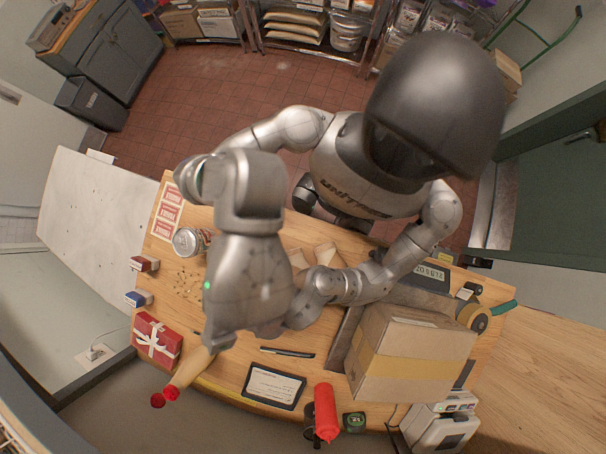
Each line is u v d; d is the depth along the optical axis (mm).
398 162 217
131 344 480
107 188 559
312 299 253
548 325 328
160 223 499
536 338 349
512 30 687
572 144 649
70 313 448
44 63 641
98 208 555
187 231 390
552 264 592
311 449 386
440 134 101
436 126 100
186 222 500
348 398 472
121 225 551
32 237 953
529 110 845
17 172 697
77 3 576
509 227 1150
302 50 1324
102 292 538
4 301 270
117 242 548
